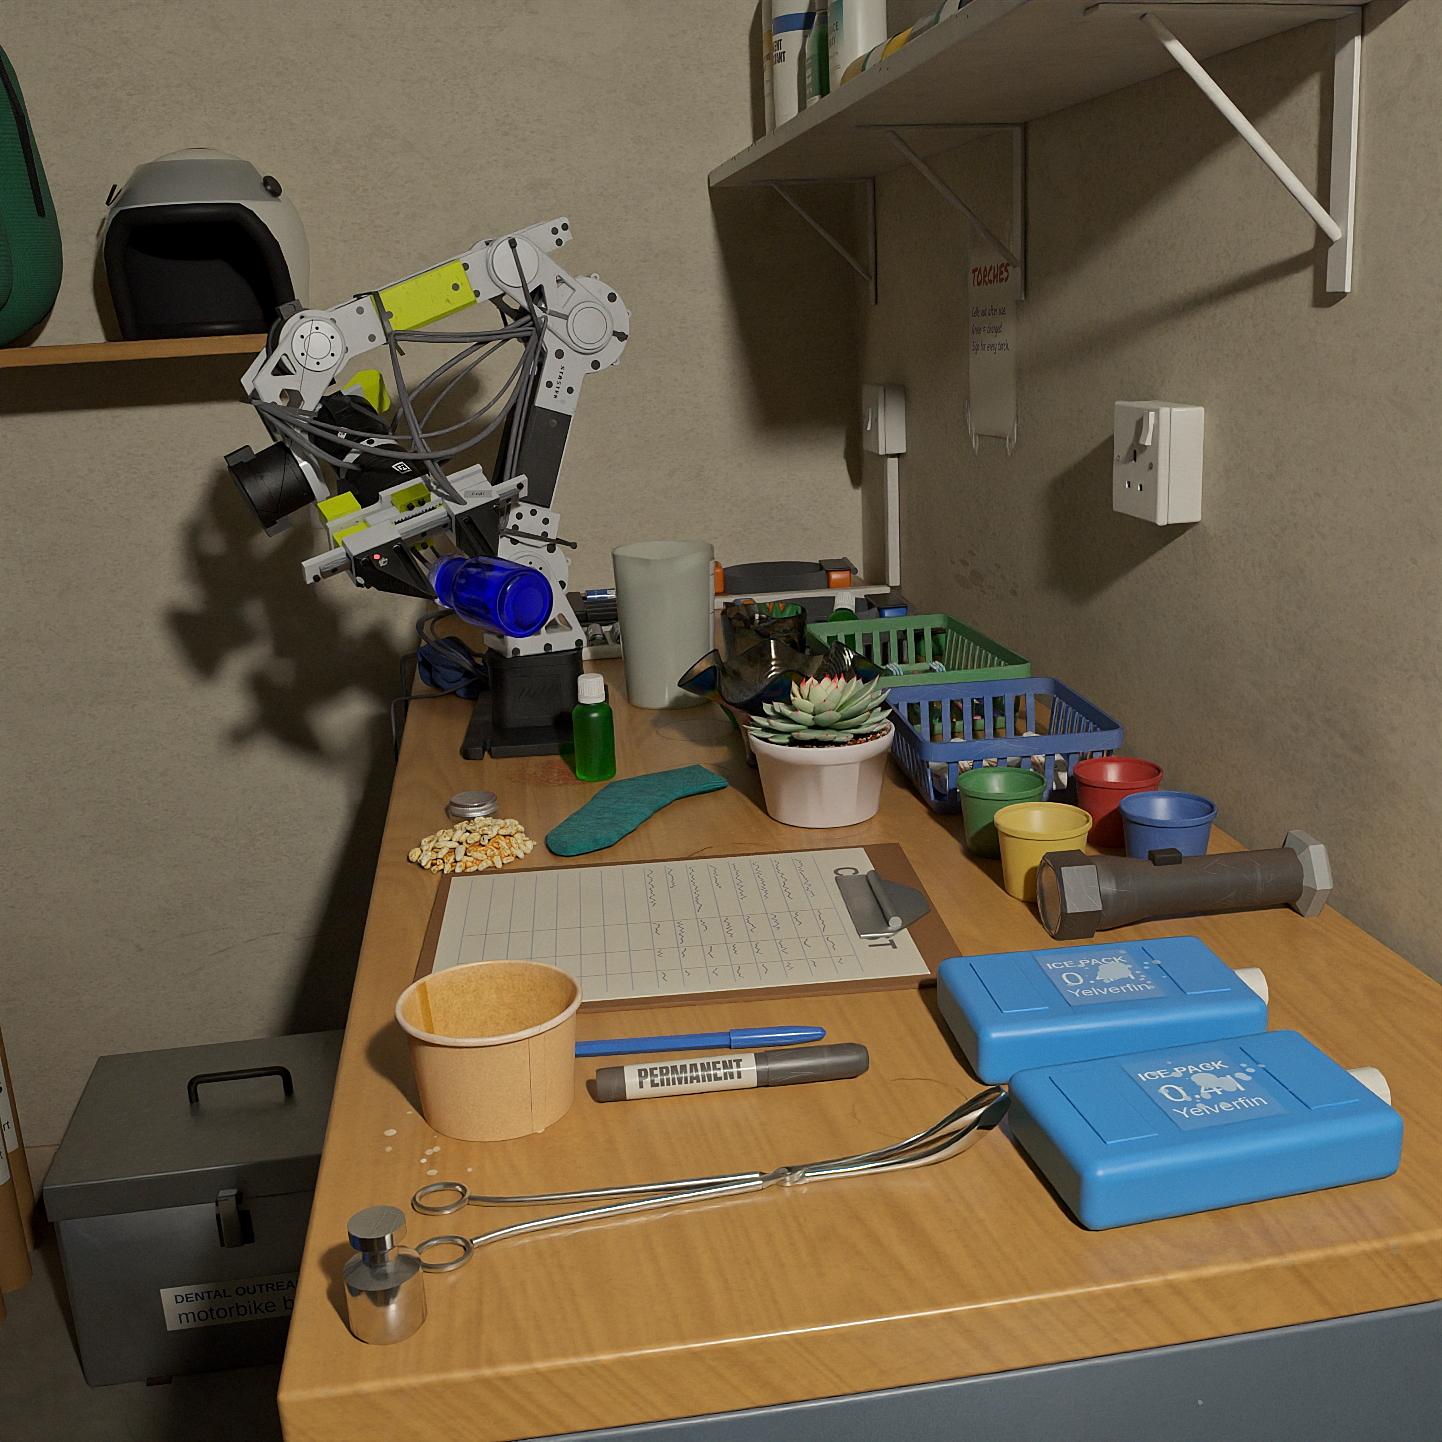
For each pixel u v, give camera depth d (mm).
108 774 2082
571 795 1217
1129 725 1267
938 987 807
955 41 941
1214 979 765
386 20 1895
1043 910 927
